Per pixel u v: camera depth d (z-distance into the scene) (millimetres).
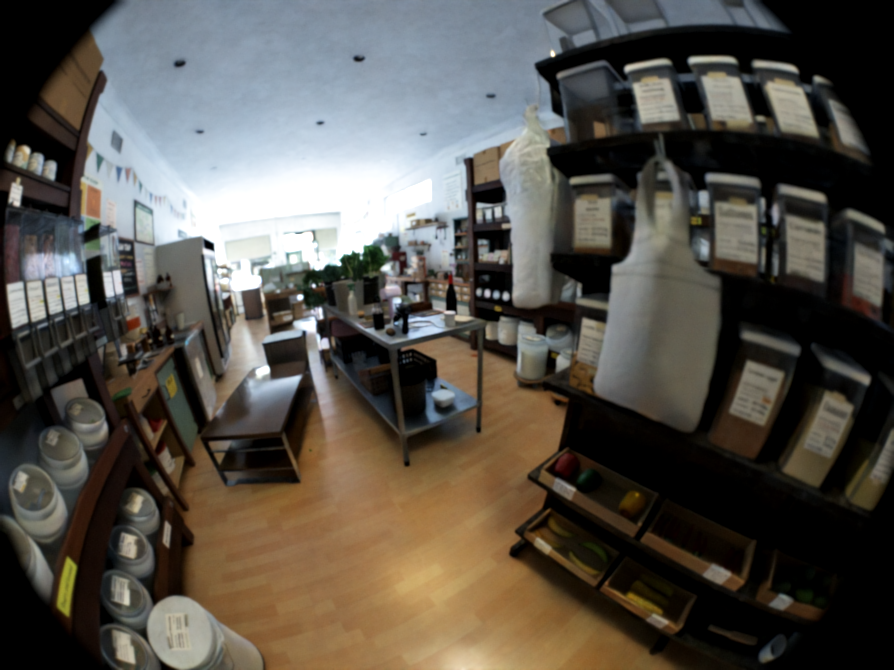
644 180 380
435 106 2522
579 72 411
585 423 910
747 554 294
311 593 876
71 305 391
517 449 1893
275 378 2156
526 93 2121
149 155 1584
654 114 332
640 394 476
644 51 274
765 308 359
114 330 719
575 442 960
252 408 1680
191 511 1163
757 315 382
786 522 241
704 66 175
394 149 3908
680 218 339
